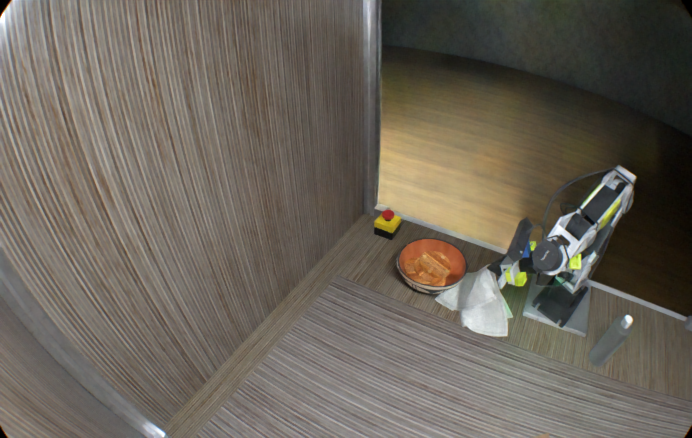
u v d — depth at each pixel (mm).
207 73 538
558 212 2453
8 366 165
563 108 4429
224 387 776
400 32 7066
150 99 461
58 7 263
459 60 6340
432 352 849
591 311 894
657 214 2400
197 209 626
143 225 525
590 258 780
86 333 455
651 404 593
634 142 3678
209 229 670
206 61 526
